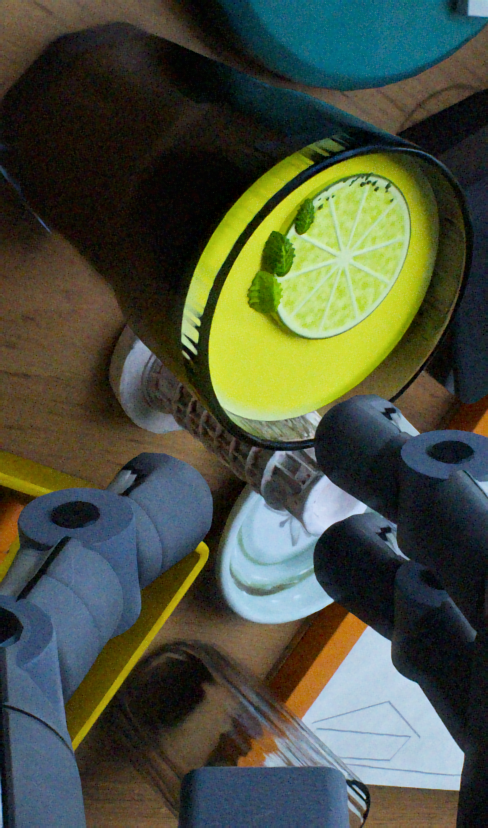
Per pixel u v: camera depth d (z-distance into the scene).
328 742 0.675
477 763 0.156
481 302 0.517
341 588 0.238
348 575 0.236
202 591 0.583
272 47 0.431
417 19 0.455
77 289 0.463
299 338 0.363
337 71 0.449
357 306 0.366
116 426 0.506
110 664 0.544
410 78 0.501
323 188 0.338
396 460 0.219
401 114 0.508
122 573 0.220
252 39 0.428
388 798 0.780
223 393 0.357
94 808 0.620
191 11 0.431
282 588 0.592
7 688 0.180
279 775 0.119
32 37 0.403
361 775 0.713
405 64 0.465
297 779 0.119
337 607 0.627
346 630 0.629
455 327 0.516
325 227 0.345
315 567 0.244
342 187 0.341
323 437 0.232
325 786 0.118
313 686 0.638
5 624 0.192
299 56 0.437
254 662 0.632
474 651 0.181
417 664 0.218
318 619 0.632
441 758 0.756
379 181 0.348
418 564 0.230
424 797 0.807
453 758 0.765
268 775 0.119
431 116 0.517
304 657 0.631
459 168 0.488
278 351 0.361
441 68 0.507
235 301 0.343
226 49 0.447
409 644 0.221
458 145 0.499
